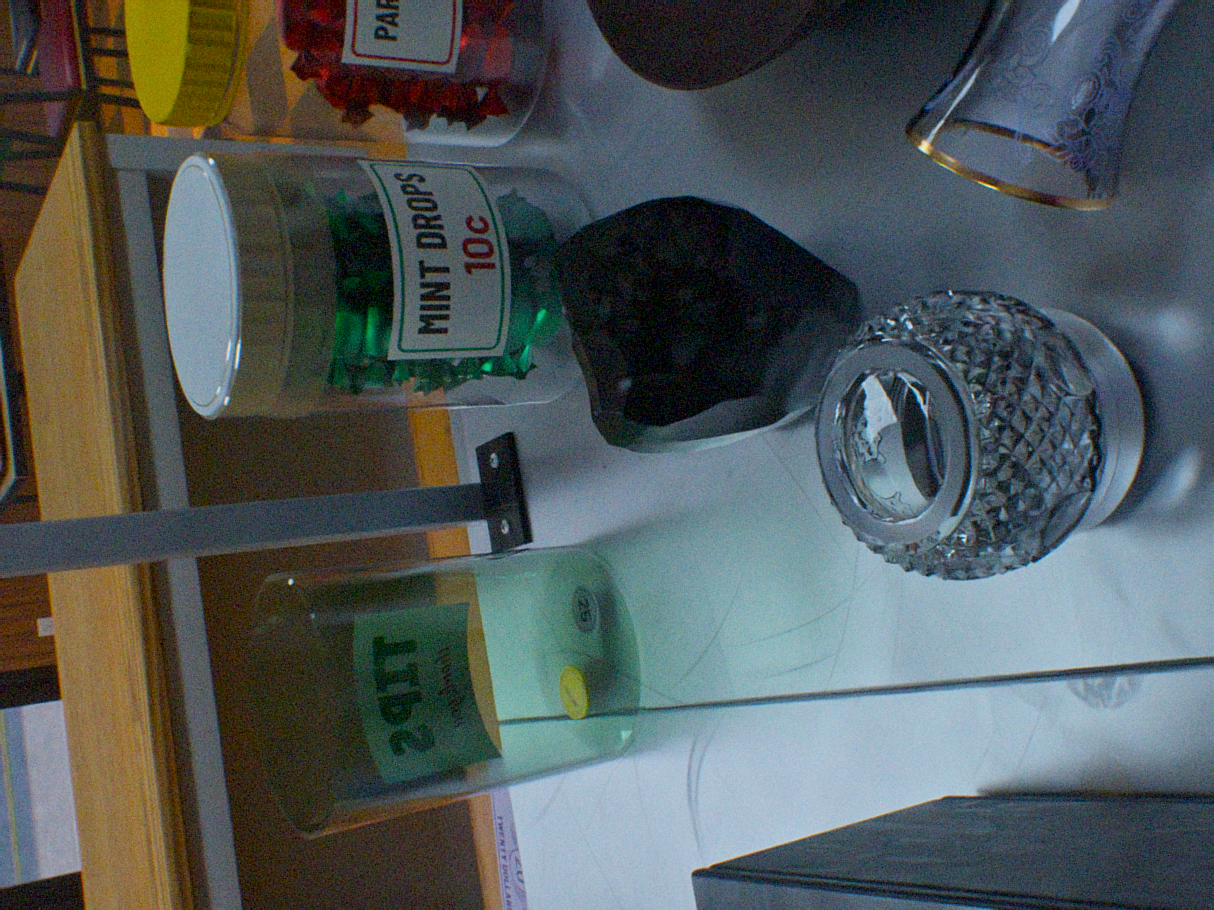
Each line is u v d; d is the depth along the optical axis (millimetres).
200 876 1589
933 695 436
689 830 564
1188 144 343
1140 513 364
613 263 412
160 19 558
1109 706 377
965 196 409
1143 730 368
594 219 593
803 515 485
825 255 465
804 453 482
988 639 414
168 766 1582
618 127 571
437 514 686
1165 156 349
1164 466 356
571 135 605
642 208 415
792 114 474
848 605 468
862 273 450
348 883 1977
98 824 1918
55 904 4886
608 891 626
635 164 562
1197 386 346
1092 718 382
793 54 471
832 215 460
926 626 436
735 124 502
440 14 574
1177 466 353
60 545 588
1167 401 354
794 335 439
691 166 528
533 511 662
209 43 533
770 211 489
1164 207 351
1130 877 274
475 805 874
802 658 492
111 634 1736
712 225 419
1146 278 357
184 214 554
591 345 424
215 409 536
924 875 310
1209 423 344
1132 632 369
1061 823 344
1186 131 344
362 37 560
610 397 430
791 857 362
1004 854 318
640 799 596
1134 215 358
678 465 551
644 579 580
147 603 1611
